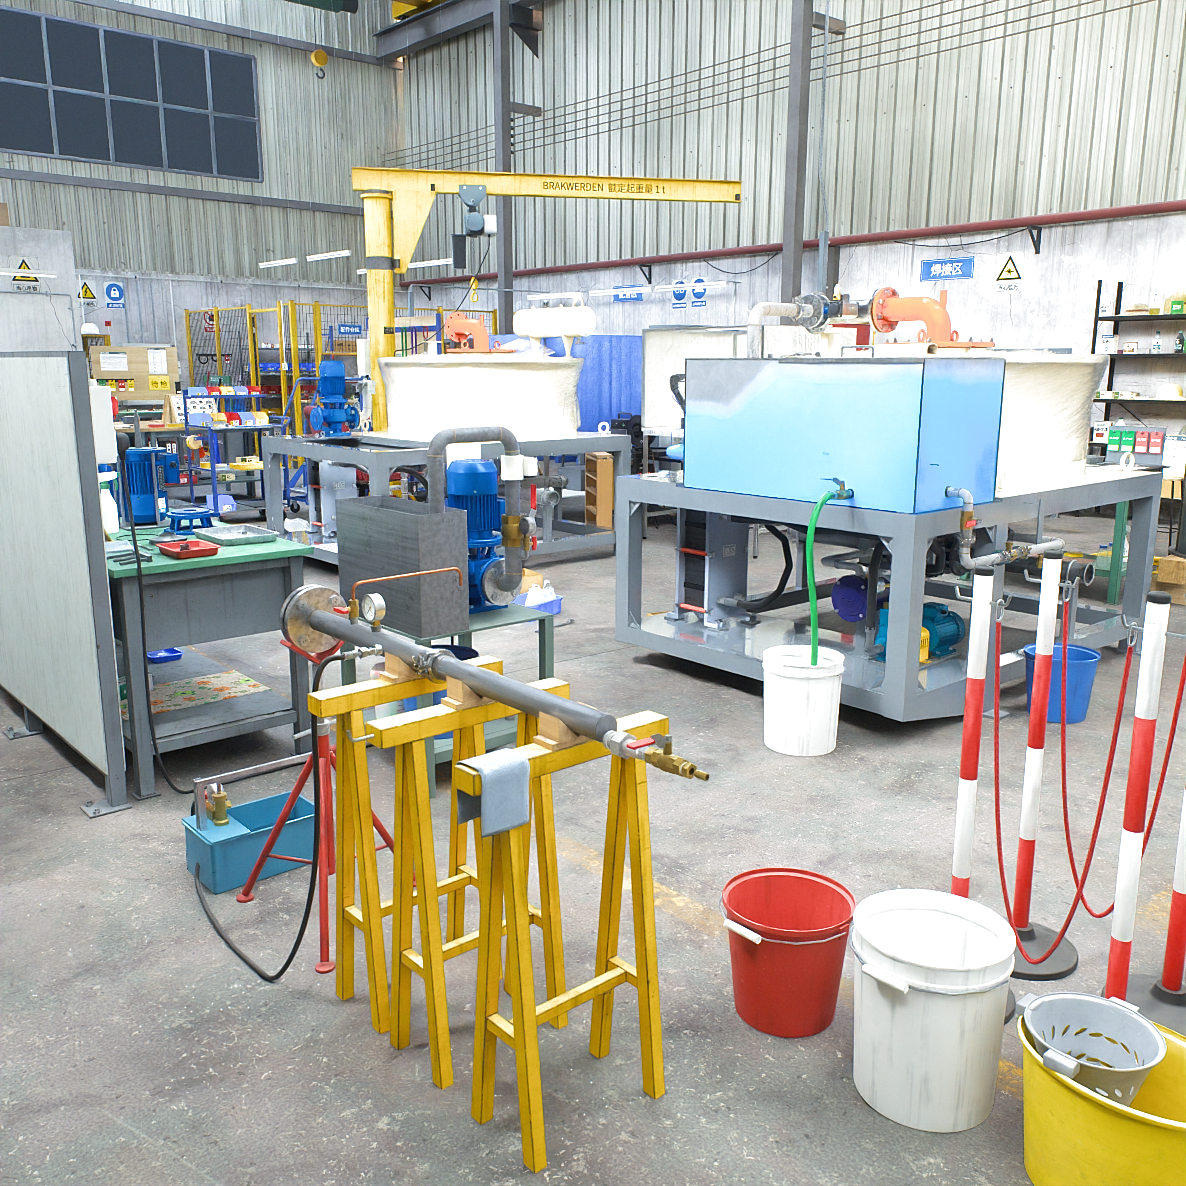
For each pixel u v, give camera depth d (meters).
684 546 5.207
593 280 15.443
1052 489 4.549
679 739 4.158
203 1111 2.098
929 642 4.557
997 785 2.317
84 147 15.411
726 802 3.563
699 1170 1.945
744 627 5.130
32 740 4.142
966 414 4.040
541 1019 2.010
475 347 7.864
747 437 4.453
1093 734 4.229
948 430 3.976
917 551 3.931
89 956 2.642
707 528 5.027
